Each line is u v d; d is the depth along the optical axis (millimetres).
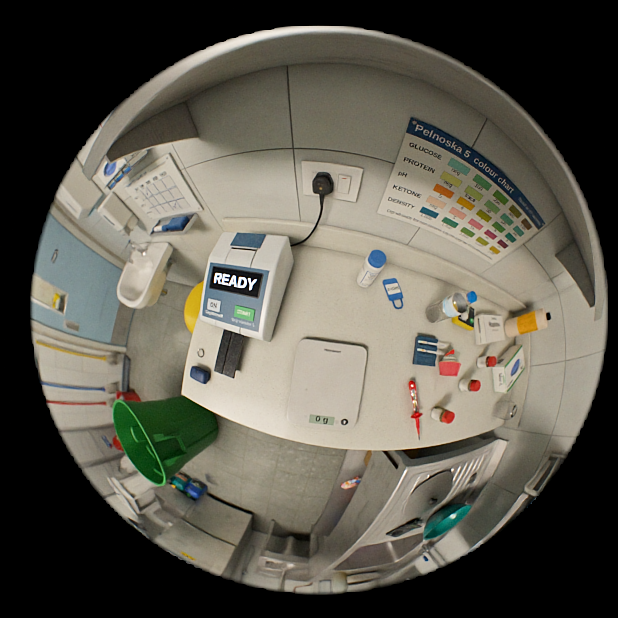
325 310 433
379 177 236
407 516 205
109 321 889
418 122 100
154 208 329
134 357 1157
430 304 443
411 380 371
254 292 334
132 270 612
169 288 1408
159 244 584
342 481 792
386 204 290
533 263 192
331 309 434
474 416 333
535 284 241
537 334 275
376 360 399
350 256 480
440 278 458
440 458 310
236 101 89
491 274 346
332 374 372
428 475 284
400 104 82
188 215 399
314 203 341
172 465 389
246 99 90
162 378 1134
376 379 385
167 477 304
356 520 296
